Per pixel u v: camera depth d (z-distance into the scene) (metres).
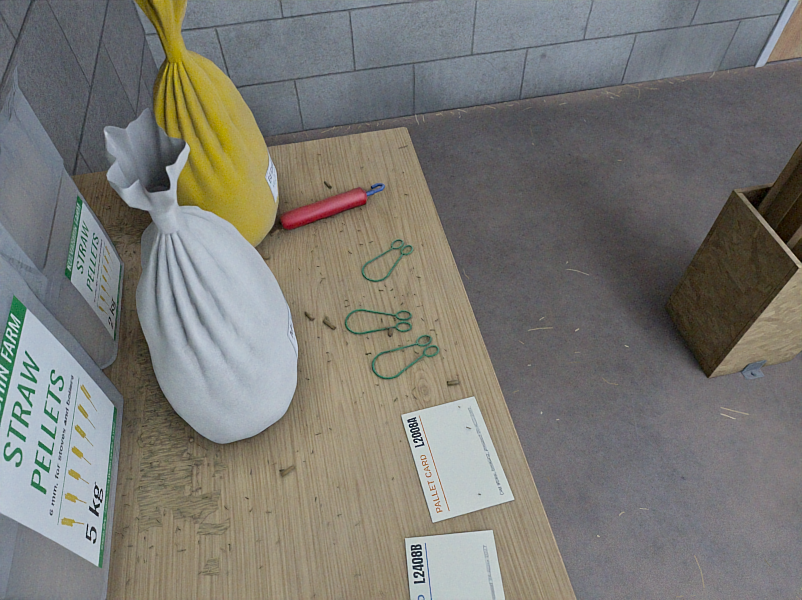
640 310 1.911
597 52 2.532
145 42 2.069
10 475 0.476
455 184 2.305
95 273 0.765
